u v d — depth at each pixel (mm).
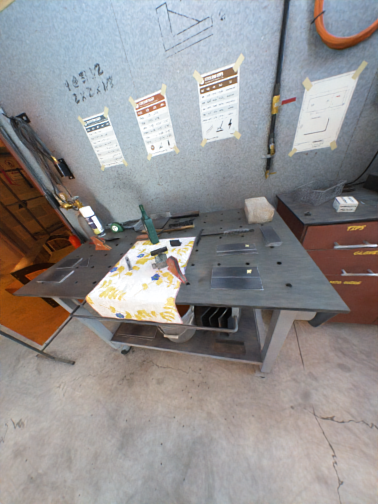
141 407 941
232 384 947
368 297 861
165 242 764
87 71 824
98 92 870
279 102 731
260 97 764
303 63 676
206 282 482
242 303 395
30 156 1190
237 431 790
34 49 809
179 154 989
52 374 1210
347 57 645
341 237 677
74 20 722
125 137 986
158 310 476
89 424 924
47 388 1133
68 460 821
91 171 1173
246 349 829
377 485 608
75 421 948
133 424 886
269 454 715
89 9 693
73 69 830
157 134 943
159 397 964
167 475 722
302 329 1126
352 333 1045
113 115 925
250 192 1052
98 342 1361
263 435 763
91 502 702
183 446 784
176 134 925
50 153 1090
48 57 818
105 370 1158
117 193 1249
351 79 678
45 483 772
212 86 771
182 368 1070
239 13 628
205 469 715
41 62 836
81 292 564
